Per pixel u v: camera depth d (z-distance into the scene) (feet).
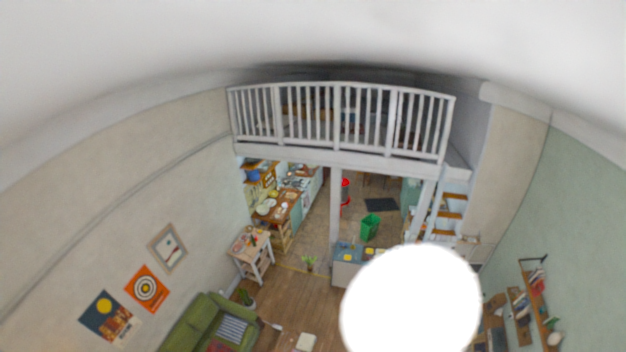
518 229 5.797
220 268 8.897
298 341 6.328
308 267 11.336
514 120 4.767
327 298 9.752
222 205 8.939
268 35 1.802
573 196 2.643
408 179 15.006
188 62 2.577
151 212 5.085
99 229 3.060
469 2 0.379
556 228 3.299
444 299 1.329
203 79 6.384
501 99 4.671
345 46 2.991
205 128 7.246
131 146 4.135
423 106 16.422
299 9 1.010
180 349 4.626
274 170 13.417
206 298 6.868
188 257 6.794
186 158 6.514
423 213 7.995
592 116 1.035
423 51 2.440
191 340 5.299
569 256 2.298
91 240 2.733
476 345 4.589
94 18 0.240
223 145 8.523
